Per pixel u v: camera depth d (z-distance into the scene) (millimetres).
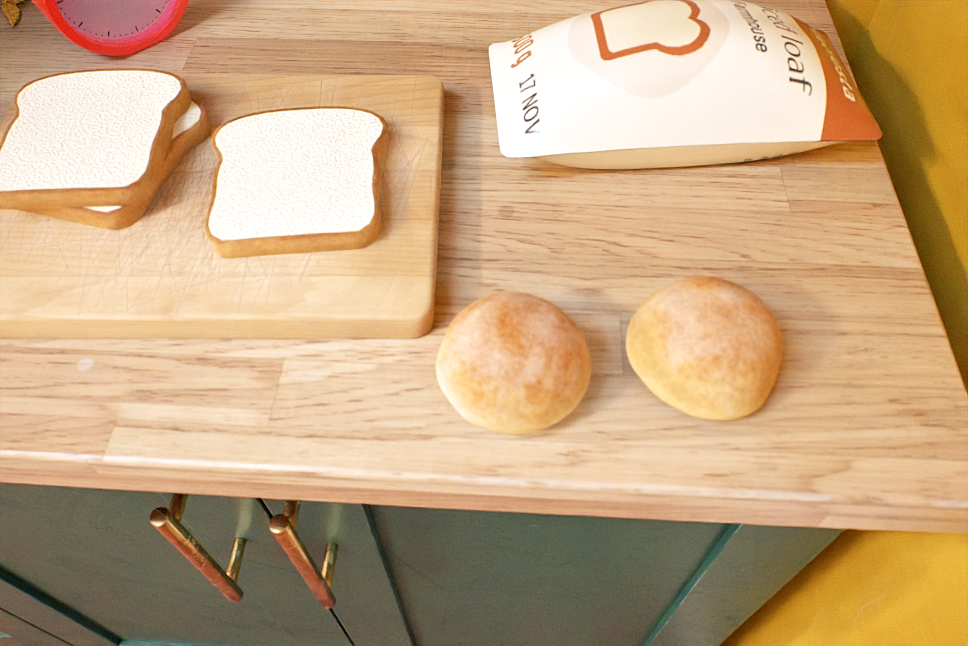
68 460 387
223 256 430
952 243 517
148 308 412
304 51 581
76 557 692
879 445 383
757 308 380
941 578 512
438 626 814
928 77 556
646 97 448
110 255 434
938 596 514
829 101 457
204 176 471
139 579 739
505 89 488
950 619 499
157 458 384
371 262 429
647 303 398
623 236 467
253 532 578
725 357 364
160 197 461
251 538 590
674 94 447
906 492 368
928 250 547
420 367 414
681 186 491
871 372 408
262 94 517
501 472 377
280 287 419
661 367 376
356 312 409
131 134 456
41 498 571
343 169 454
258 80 526
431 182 465
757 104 453
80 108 471
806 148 479
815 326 426
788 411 395
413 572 662
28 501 579
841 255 456
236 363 417
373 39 588
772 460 379
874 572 606
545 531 559
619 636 803
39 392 408
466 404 371
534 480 375
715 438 387
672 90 447
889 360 412
